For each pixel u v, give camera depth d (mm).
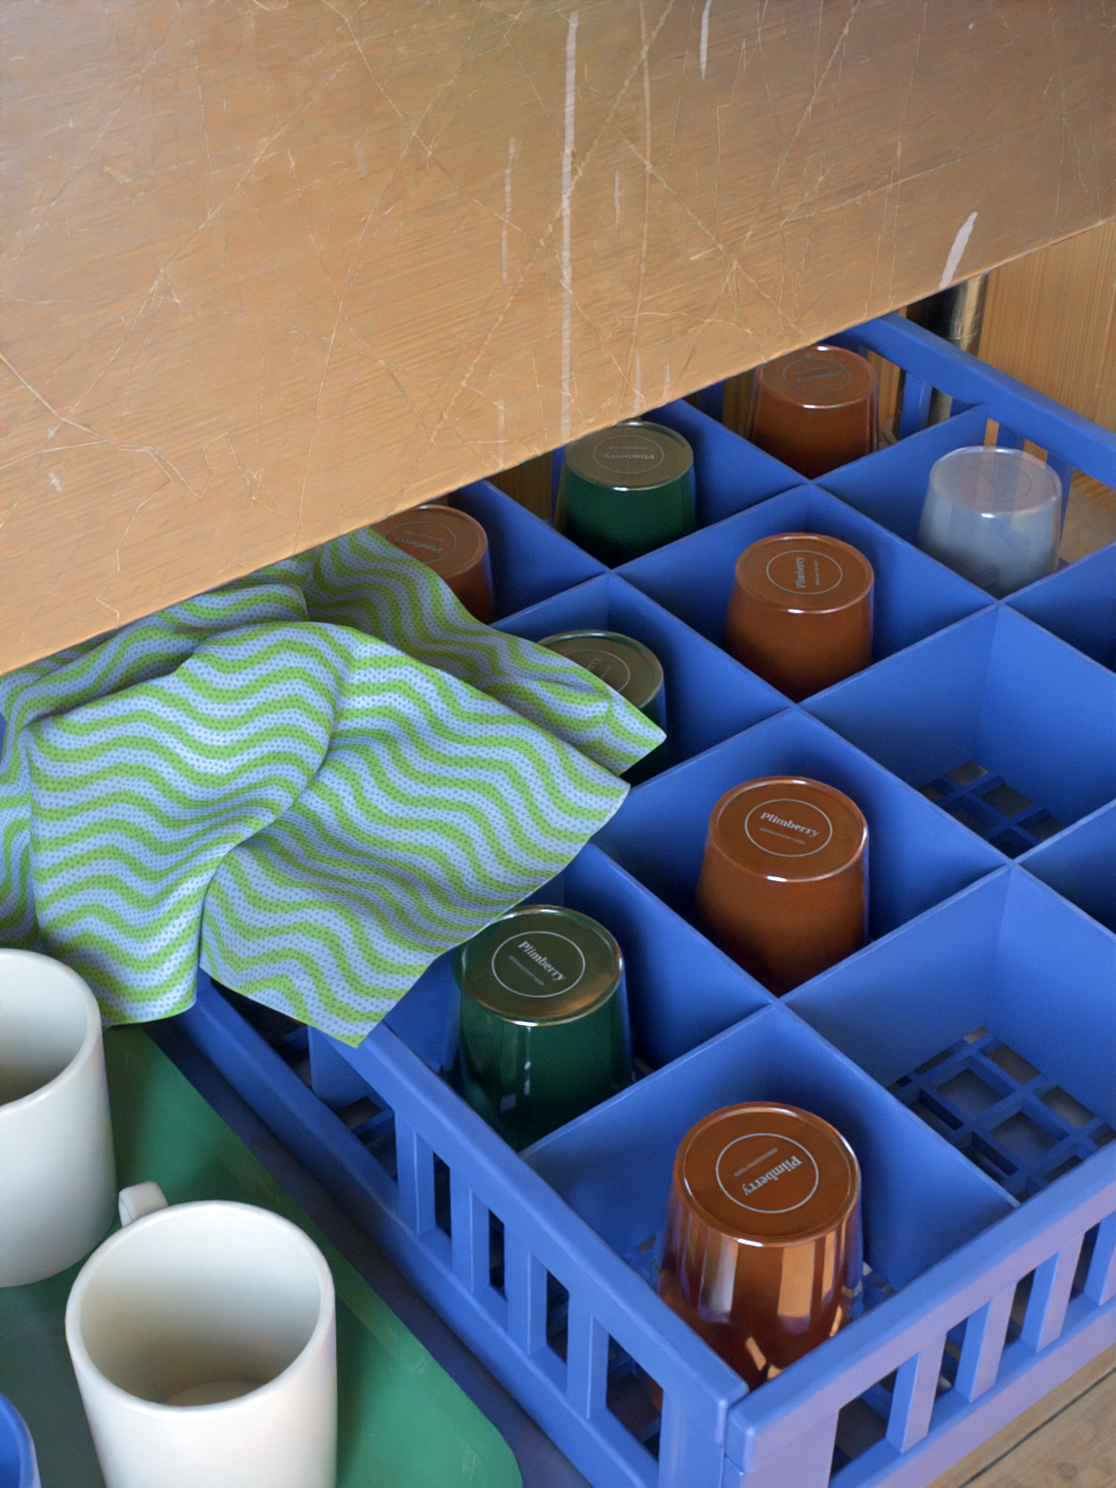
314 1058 857
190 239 302
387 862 852
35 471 306
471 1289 794
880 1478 743
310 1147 861
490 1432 762
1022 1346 782
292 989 800
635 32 333
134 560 324
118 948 843
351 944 806
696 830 939
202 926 842
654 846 926
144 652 907
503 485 1204
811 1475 709
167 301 305
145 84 286
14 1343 809
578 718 914
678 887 952
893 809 913
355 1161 841
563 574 1042
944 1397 766
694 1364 679
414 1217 810
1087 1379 1104
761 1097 836
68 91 280
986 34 381
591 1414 756
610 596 1018
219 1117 867
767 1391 672
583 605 1011
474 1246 780
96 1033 799
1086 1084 883
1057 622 1037
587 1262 708
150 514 322
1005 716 1023
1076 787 1003
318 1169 863
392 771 876
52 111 280
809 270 384
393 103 312
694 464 1135
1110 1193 741
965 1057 909
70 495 311
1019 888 869
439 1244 812
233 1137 859
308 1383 701
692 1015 860
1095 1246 783
